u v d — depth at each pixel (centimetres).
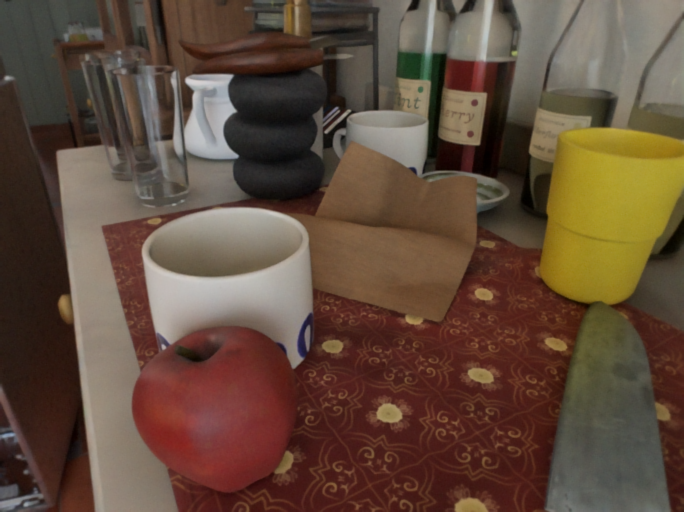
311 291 27.7
